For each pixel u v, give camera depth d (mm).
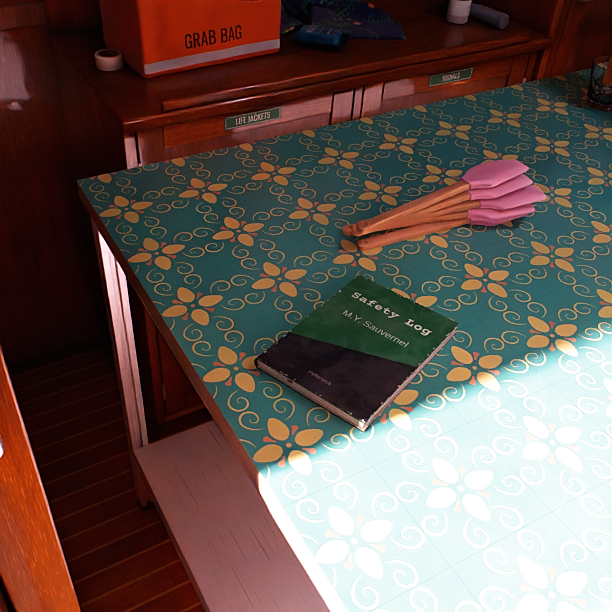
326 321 874
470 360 856
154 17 1295
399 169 1205
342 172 1189
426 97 1568
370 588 628
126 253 990
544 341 887
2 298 1844
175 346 876
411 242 1041
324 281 961
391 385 796
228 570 1315
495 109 1405
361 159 1226
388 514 687
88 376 1988
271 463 727
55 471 1741
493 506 699
